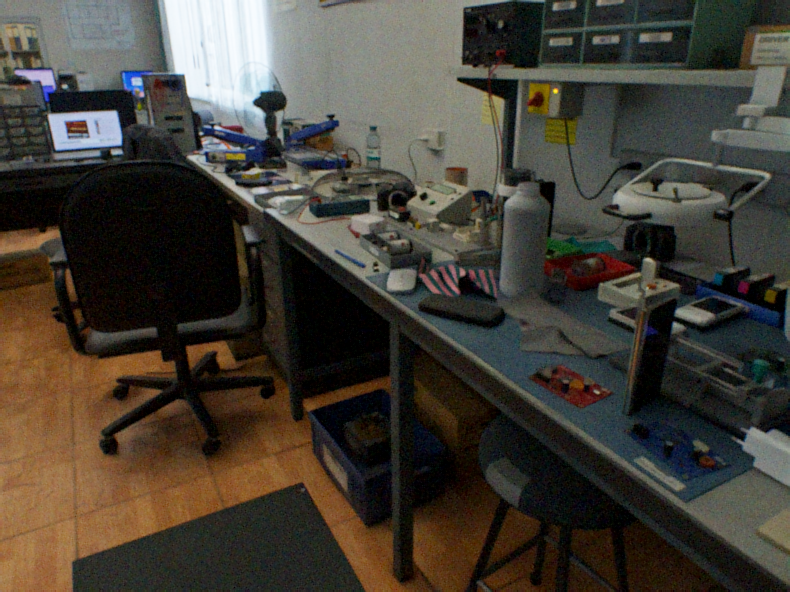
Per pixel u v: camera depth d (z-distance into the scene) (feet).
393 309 3.741
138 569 5.011
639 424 2.396
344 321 7.327
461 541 5.255
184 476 6.135
